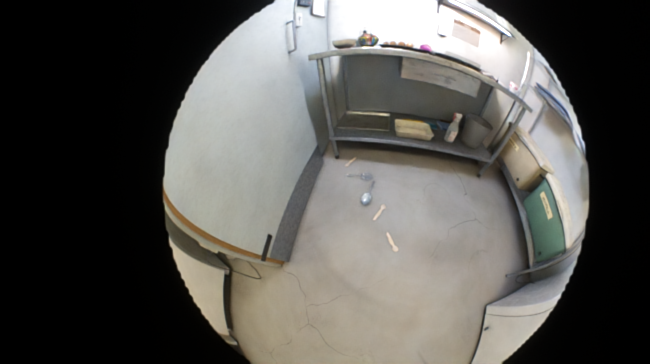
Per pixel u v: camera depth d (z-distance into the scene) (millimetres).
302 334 431
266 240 509
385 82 1054
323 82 632
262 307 472
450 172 1183
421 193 1038
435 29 511
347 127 1028
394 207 964
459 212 951
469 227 879
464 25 360
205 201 190
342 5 346
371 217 916
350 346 428
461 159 1307
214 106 150
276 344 312
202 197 177
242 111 286
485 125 917
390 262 753
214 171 225
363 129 1046
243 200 375
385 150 1301
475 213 946
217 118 184
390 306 599
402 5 345
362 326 520
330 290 636
